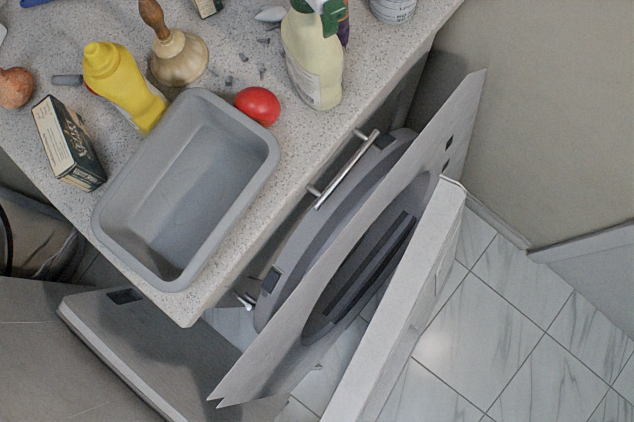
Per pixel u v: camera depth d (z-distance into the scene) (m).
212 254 0.587
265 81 0.667
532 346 1.505
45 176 0.650
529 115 0.911
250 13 0.682
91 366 0.996
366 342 0.783
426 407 1.481
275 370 0.952
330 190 0.768
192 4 0.685
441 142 0.902
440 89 1.074
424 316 1.197
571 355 1.499
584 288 1.451
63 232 1.420
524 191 1.206
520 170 1.129
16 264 1.282
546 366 1.496
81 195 0.646
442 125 0.829
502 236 1.553
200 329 1.437
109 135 0.658
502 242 1.551
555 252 1.343
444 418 1.476
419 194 1.159
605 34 0.595
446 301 1.527
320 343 1.173
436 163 0.980
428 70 1.038
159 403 0.996
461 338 1.510
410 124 1.359
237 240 0.637
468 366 1.498
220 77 0.668
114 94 0.515
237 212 0.580
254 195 0.591
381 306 0.791
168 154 0.637
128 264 0.572
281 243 1.030
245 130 0.605
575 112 0.796
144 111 0.563
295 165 0.650
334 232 0.860
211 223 0.636
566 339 1.507
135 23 0.682
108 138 0.657
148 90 0.543
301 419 1.477
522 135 0.992
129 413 0.946
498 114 0.991
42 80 0.671
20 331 0.866
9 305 0.912
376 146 0.869
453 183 0.822
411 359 1.502
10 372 0.717
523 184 1.178
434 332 1.513
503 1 0.692
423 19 0.680
